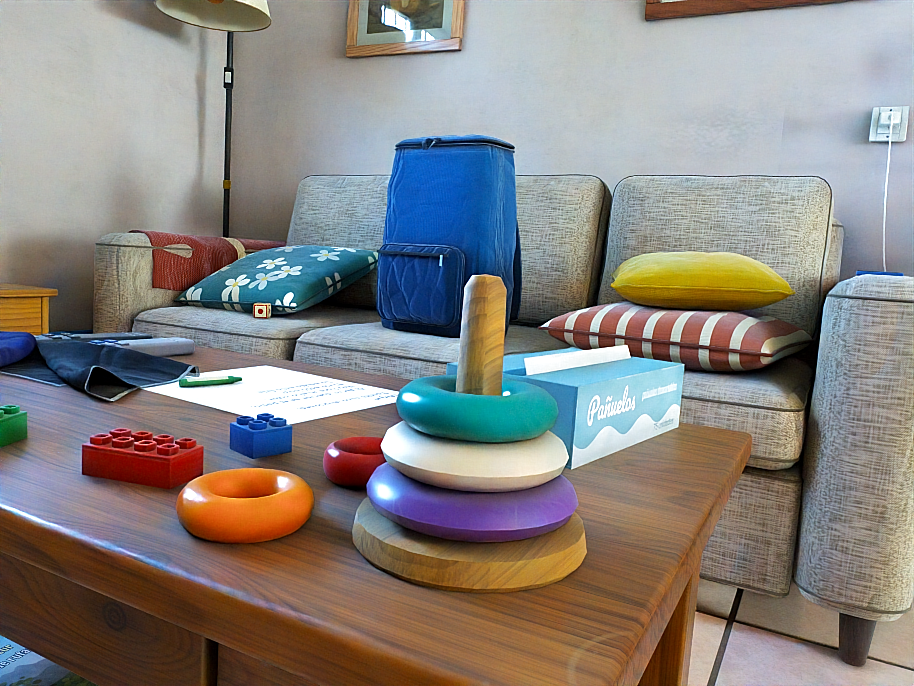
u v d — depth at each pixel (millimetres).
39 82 2063
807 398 1166
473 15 2203
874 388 1001
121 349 761
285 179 2600
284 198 2609
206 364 846
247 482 383
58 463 446
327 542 351
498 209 1456
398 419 624
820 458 1052
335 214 2069
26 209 2070
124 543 335
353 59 2422
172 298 1846
